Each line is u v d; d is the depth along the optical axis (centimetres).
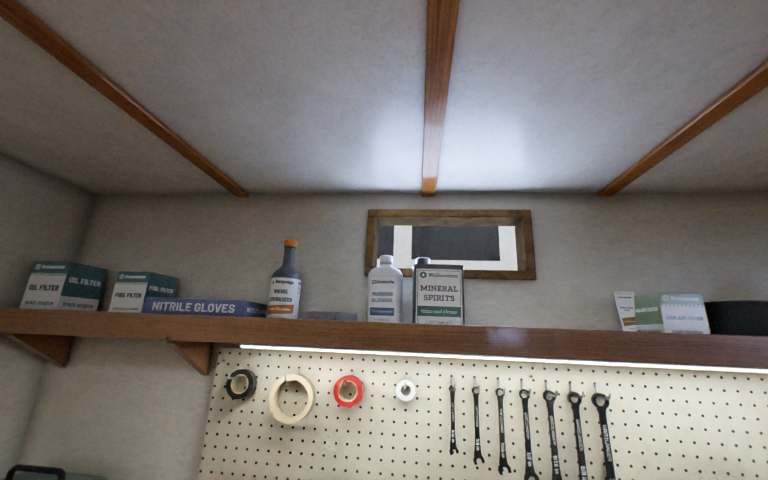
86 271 81.7
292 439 72.4
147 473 75.6
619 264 77.9
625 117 54.9
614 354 56.6
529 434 66.7
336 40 42.6
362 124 59.6
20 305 76.0
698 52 42.2
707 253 76.7
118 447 77.8
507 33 40.7
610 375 69.7
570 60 44.2
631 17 38.0
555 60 44.3
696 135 57.2
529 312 77.0
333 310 81.6
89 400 81.5
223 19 40.3
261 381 76.4
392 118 57.6
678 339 56.2
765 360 54.2
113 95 53.2
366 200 88.7
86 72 48.5
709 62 43.6
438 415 70.9
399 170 75.8
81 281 80.5
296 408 74.0
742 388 66.8
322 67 47.1
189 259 89.1
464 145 64.8
